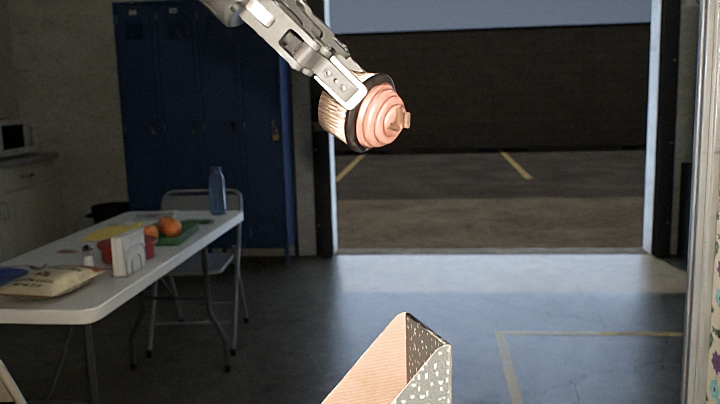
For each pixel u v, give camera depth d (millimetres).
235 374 3188
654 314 3826
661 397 2821
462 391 2939
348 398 682
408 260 5194
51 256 2466
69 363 3374
